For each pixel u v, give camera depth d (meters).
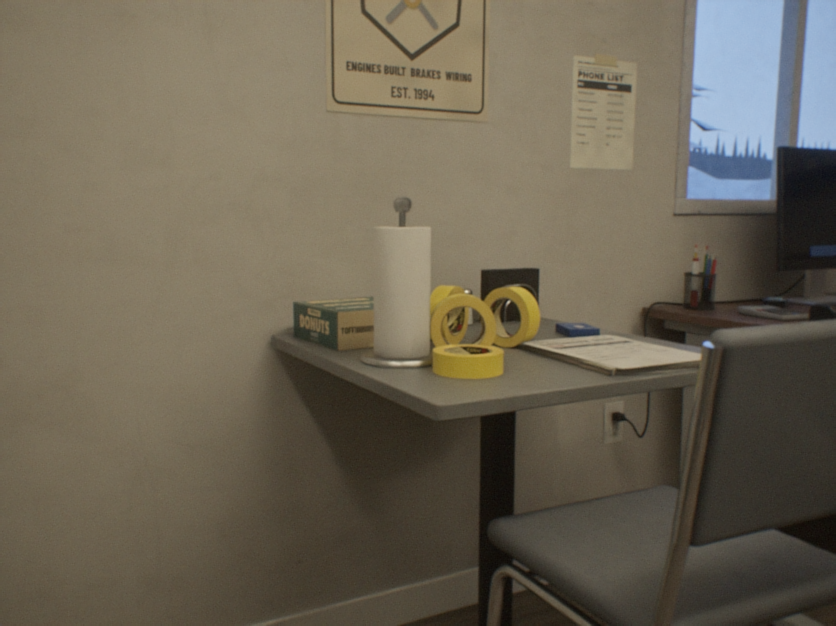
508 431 1.559
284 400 1.752
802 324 0.953
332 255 1.769
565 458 2.168
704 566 1.152
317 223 1.743
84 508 1.573
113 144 1.525
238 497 1.725
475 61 1.890
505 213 1.983
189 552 1.686
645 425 2.133
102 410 1.569
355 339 1.528
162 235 1.587
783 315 1.963
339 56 1.724
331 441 1.819
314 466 1.805
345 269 1.788
